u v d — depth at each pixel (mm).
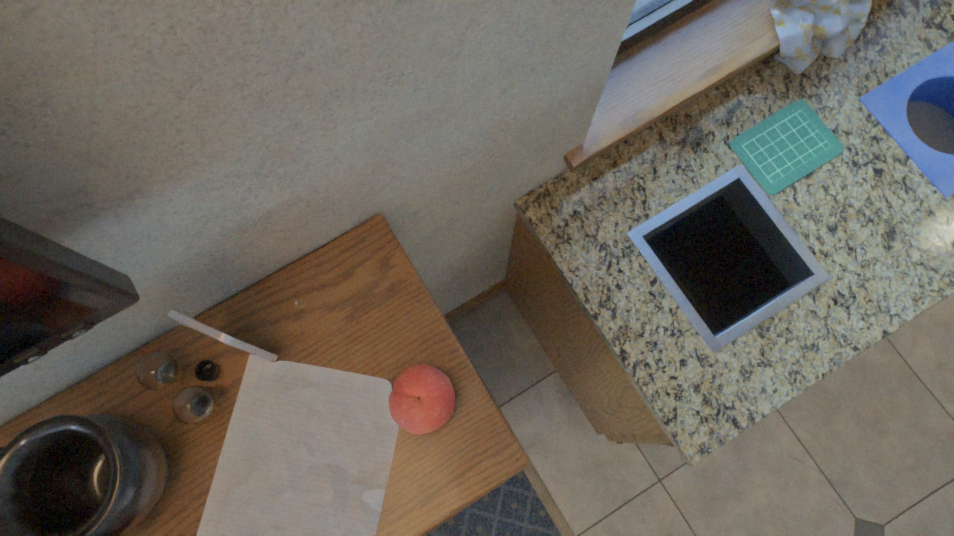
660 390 1089
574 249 1155
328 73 555
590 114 1012
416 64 617
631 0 754
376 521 772
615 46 841
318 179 706
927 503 1729
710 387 1089
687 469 1756
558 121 959
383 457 790
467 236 1221
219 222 672
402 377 751
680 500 1735
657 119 1139
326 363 822
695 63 1154
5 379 717
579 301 1146
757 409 1079
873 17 1271
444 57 634
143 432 726
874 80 1235
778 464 1757
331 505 777
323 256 859
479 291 1760
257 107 543
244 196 654
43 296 457
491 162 951
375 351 825
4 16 361
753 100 1228
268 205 696
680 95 1138
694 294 1733
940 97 1291
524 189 1161
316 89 565
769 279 1395
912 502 1730
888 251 1148
